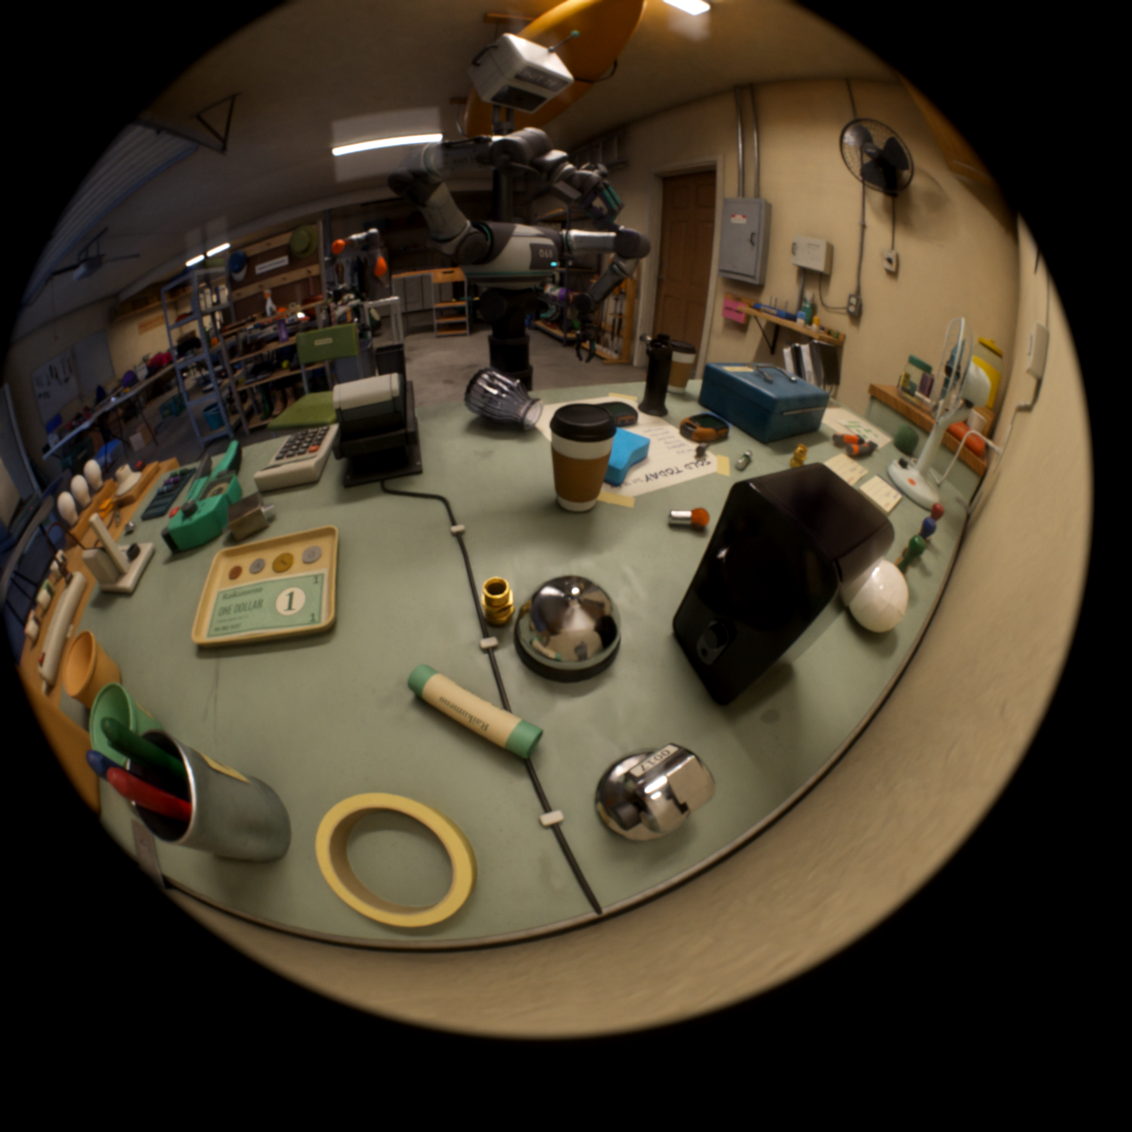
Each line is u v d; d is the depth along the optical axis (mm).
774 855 83
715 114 1268
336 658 230
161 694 146
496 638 254
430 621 269
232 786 89
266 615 242
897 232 706
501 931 77
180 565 276
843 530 134
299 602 262
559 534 357
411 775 165
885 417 698
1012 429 194
